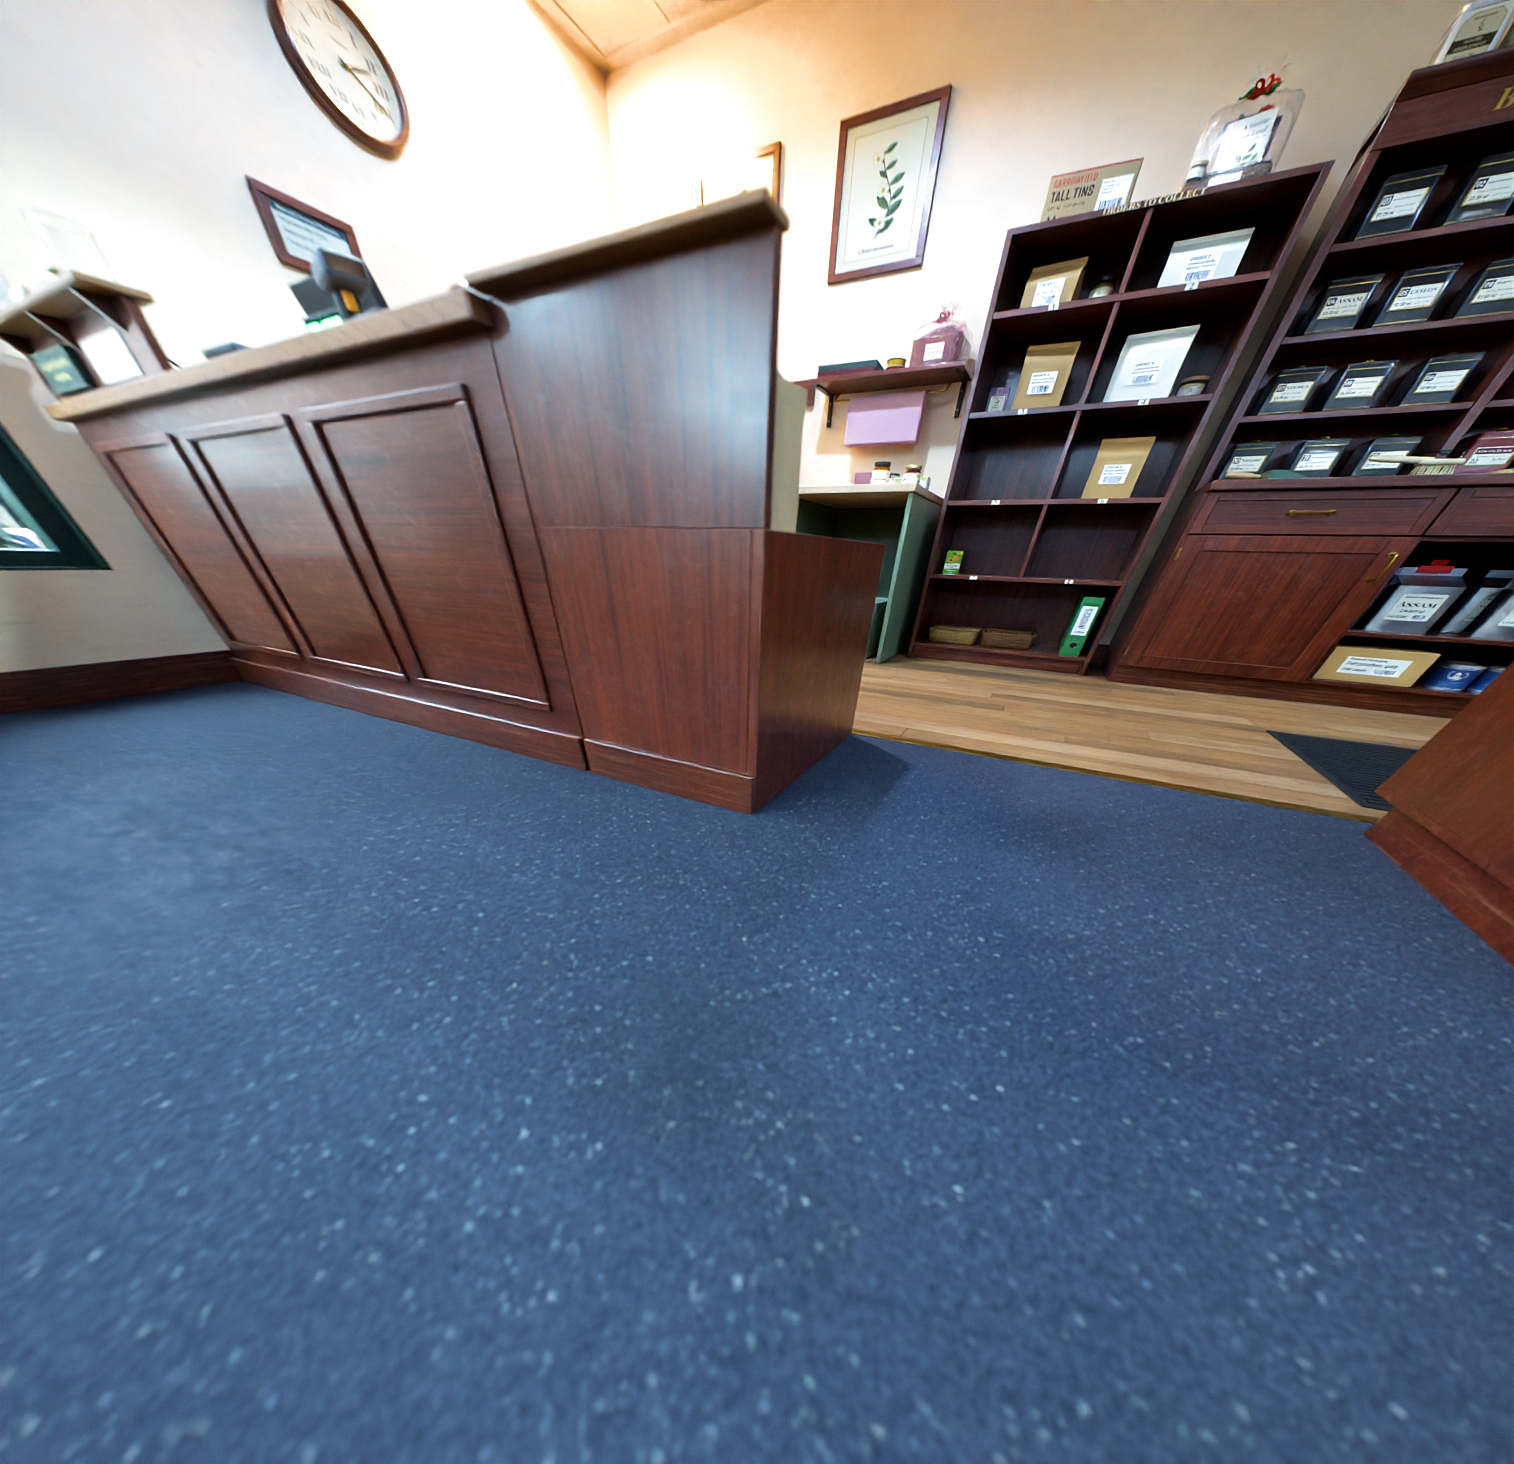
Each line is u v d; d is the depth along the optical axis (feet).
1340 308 4.820
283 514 3.460
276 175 4.589
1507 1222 1.212
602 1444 0.871
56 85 3.606
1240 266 5.255
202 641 5.202
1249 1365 0.981
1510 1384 0.968
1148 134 5.076
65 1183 1.199
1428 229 4.385
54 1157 1.248
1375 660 5.590
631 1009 1.703
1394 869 2.663
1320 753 4.335
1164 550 6.307
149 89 3.916
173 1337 0.973
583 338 1.926
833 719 3.809
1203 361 5.724
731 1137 1.338
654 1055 1.550
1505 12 3.807
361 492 2.980
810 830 2.862
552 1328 0.999
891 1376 0.954
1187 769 3.916
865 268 6.518
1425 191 4.309
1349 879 2.562
